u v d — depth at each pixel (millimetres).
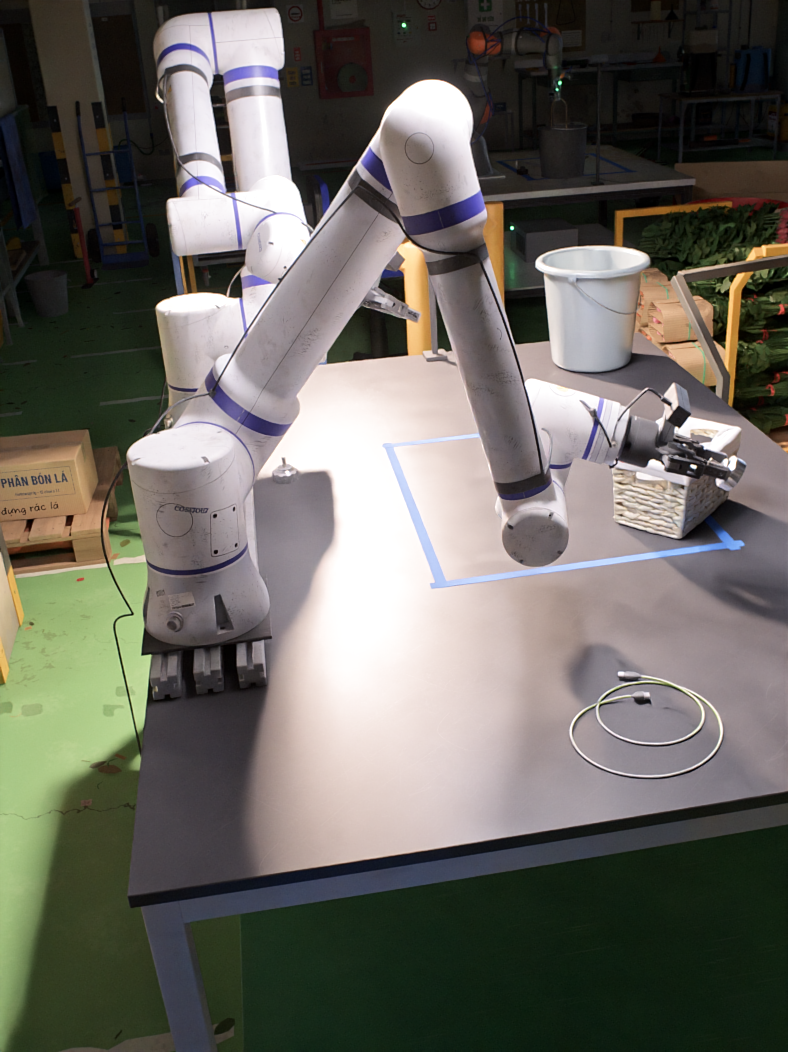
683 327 3868
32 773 2901
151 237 8396
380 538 2024
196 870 1286
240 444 1696
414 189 1401
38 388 5809
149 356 6200
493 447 1576
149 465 1540
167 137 12101
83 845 2642
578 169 6209
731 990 1874
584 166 6575
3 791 2841
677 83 12774
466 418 2544
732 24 12572
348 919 2075
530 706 1534
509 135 12723
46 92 8130
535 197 5925
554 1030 1826
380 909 2093
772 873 2110
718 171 7130
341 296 1616
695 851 2177
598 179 5965
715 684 1554
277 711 1560
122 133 12003
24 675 3329
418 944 2010
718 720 1480
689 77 10690
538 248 6632
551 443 1631
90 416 5366
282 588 1878
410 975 1948
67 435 4116
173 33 2207
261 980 1958
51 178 11658
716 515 2027
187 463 1537
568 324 2723
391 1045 1820
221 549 1612
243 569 1661
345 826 1338
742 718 1480
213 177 1994
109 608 3665
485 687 1582
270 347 1659
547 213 9209
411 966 1966
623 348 2756
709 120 12764
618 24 12364
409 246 3406
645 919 2029
